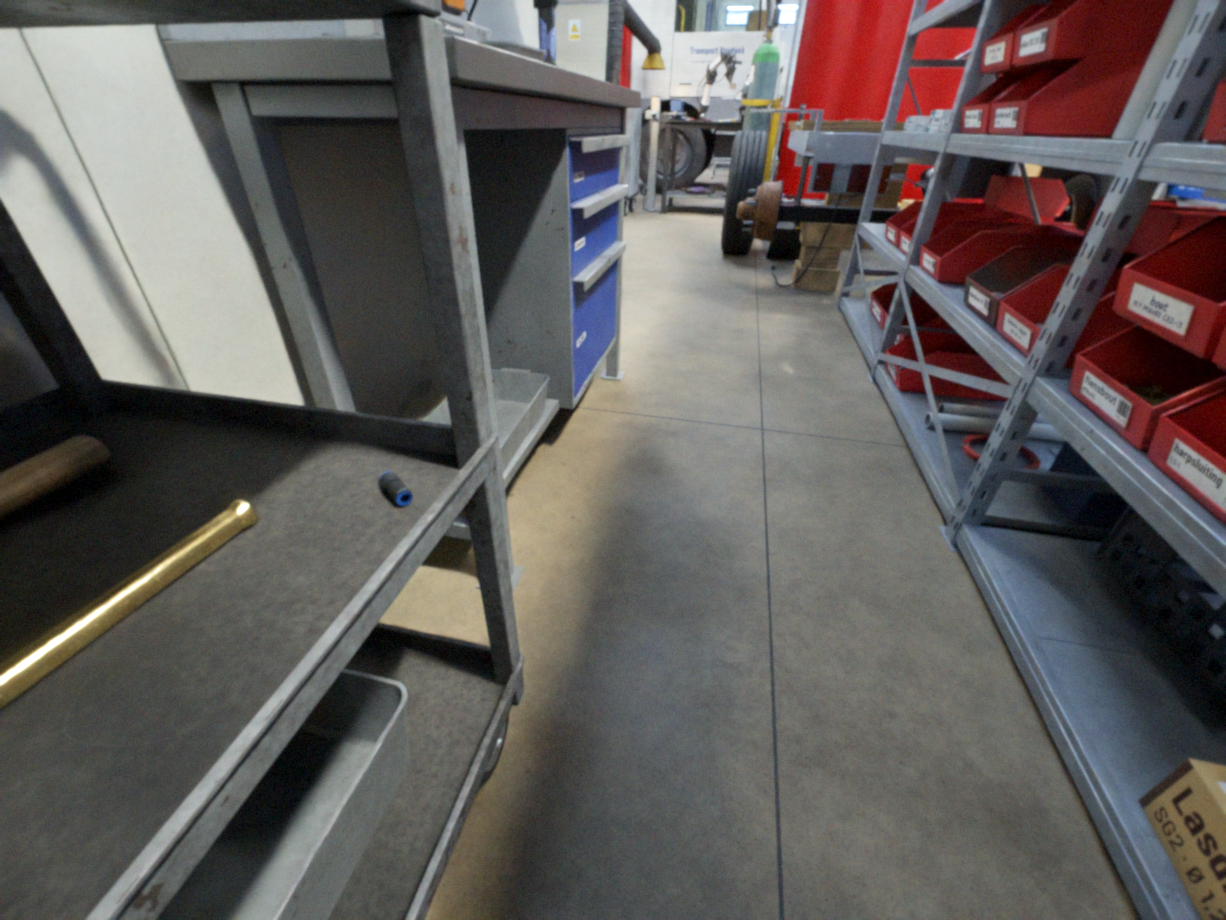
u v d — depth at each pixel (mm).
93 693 299
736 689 901
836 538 1235
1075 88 1131
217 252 751
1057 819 737
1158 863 634
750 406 1807
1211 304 656
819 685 909
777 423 1707
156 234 668
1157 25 1055
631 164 5121
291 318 847
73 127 570
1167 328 728
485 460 484
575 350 1386
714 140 7369
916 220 1915
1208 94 877
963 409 1572
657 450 1555
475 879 669
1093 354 883
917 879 676
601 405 1797
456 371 437
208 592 364
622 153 1580
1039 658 880
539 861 687
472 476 461
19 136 528
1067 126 1167
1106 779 716
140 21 356
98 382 576
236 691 301
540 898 654
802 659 953
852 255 2618
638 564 1152
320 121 815
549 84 847
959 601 1075
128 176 628
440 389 1419
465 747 612
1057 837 718
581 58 14189
